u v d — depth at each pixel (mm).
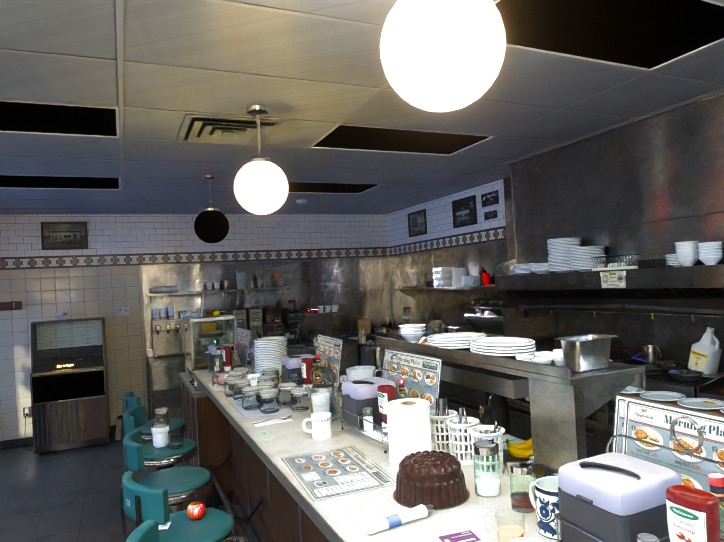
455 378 2175
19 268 6243
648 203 3653
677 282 3226
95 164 4114
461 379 2136
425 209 7190
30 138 3346
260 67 2474
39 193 5112
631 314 4335
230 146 3827
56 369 5975
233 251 7285
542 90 2997
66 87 2568
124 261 6718
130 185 4991
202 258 7113
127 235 6742
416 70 1213
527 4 2022
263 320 7154
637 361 4105
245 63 2420
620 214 3872
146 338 6792
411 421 1730
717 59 2654
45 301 6342
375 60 2469
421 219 7297
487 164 4943
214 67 2443
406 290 7138
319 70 2549
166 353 6693
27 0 1792
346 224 7987
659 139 3560
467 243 6364
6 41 2068
